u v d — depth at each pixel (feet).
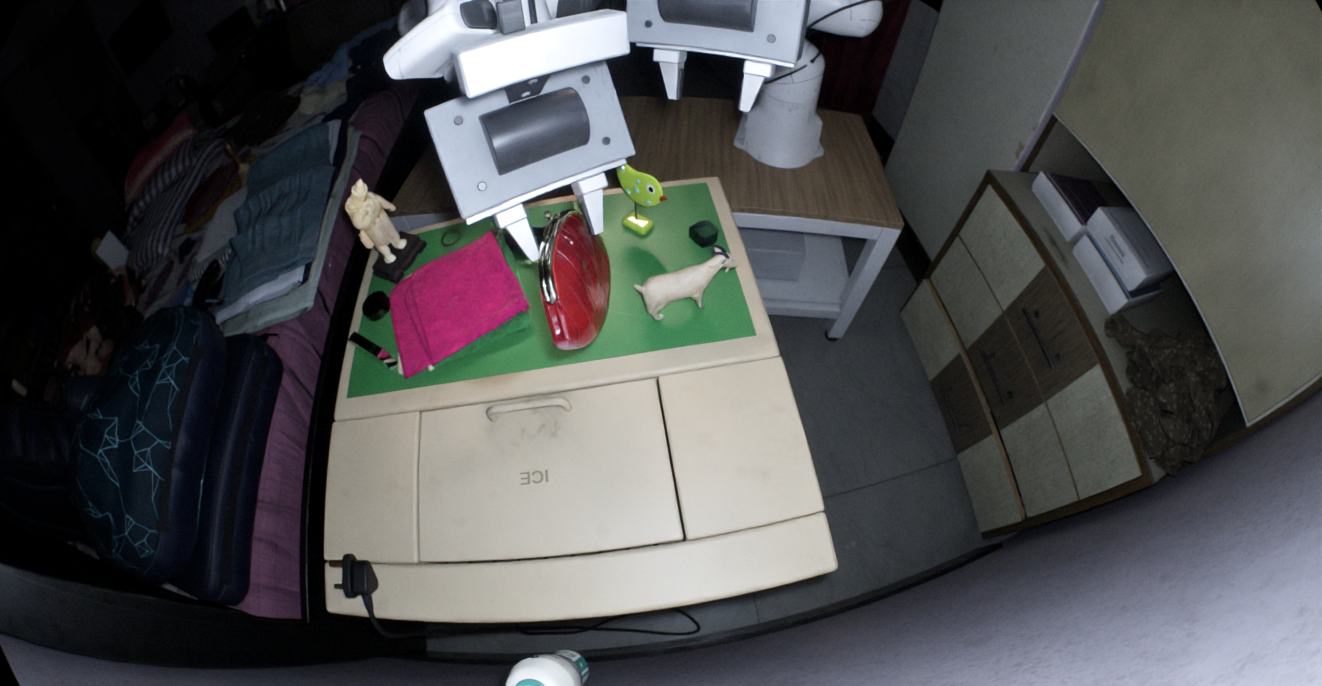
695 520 1.274
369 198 1.448
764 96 2.334
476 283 1.650
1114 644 0.463
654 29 0.908
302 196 2.072
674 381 1.499
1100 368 1.656
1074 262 1.926
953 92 2.770
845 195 2.518
